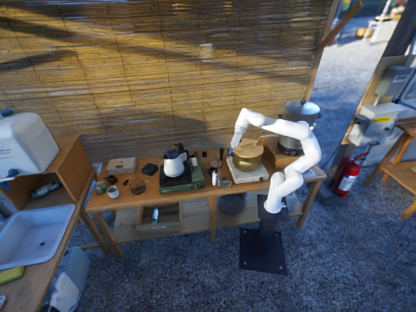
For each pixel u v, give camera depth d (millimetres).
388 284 1676
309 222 2126
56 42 1279
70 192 1459
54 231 1481
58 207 1489
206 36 1375
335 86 5084
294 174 1228
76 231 2160
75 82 1428
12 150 1168
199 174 1543
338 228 2064
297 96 1747
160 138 1801
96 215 1524
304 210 1895
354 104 4235
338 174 2111
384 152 2434
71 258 1646
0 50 1271
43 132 1322
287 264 1808
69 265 1605
